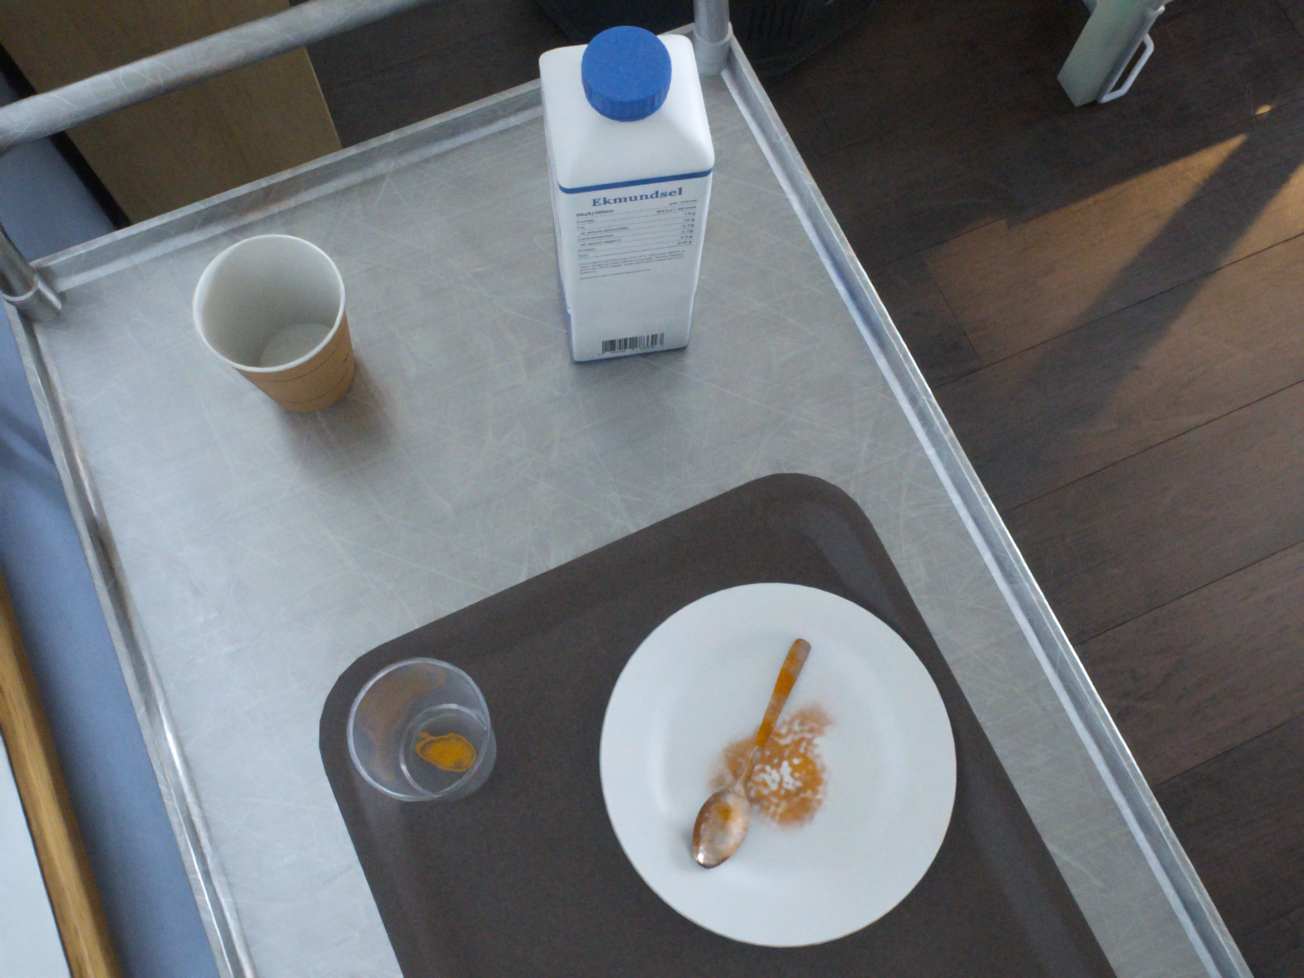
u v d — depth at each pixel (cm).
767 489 70.7
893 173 177.7
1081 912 64.1
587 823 66.0
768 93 181.4
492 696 67.9
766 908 63.4
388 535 71.0
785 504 70.9
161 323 74.7
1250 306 172.4
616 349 73.3
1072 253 174.4
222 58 70.6
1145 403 167.6
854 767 66.5
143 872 75.5
